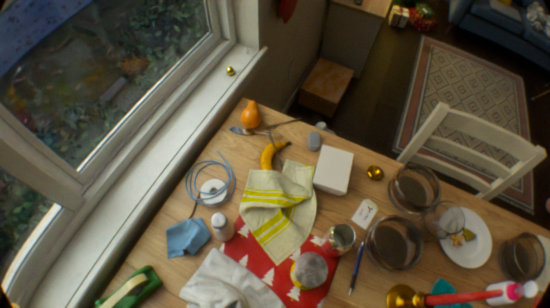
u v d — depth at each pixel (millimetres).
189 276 649
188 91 876
